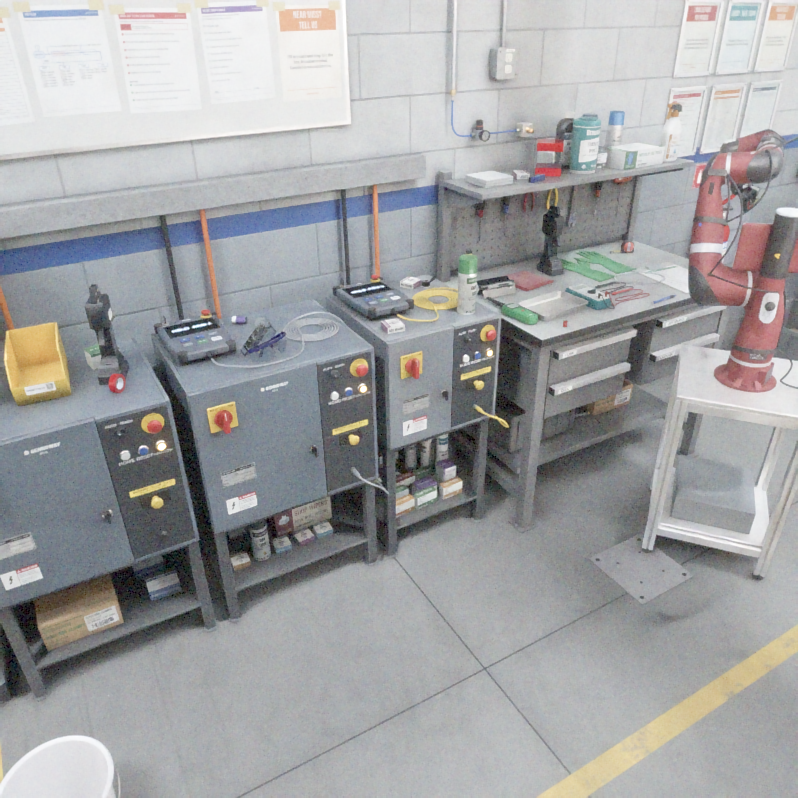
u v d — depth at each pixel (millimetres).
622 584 2542
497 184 2505
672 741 1996
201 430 1976
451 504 2751
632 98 2969
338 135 2374
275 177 2274
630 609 2441
